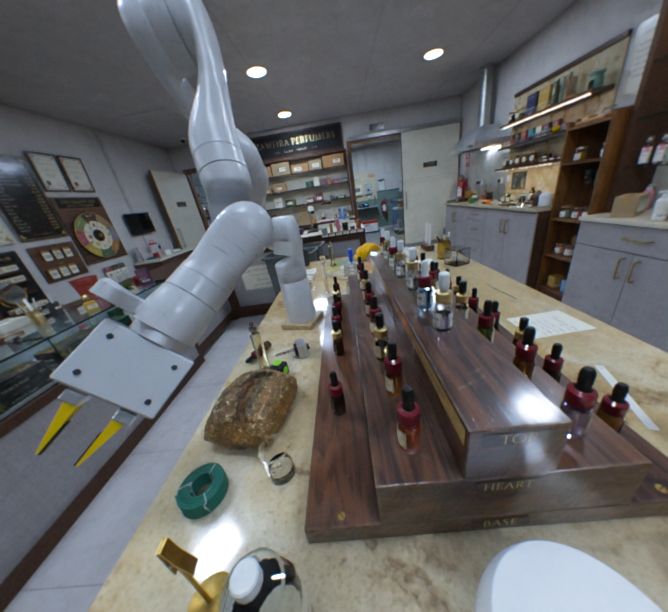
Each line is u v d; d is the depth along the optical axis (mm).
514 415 230
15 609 988
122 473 1471
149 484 1383
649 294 1604
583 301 2068
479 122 3516
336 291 810
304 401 519
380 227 8751
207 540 321
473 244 3644
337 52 2406
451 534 291
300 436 443
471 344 335
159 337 275
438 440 292
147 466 1489
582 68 2238
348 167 4714
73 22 1591
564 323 628
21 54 1784
